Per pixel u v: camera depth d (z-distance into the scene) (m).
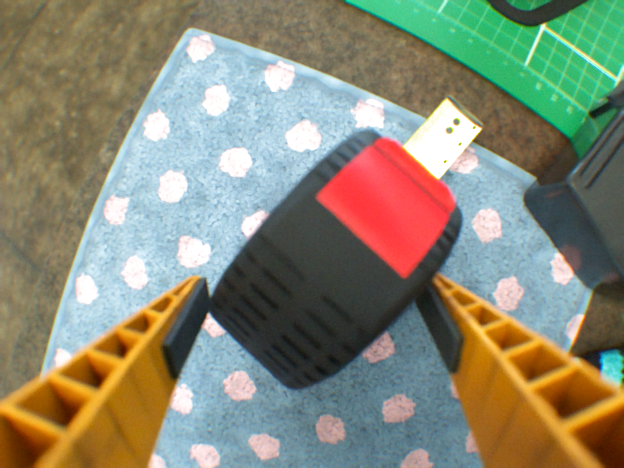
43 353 0.152
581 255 0.117
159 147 0.147
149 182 0.146
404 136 0.139
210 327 0.141
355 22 0.148
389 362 0.135
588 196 0.100
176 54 0.149
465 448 0.131
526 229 0.134
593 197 0.100
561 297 0.131
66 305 0.147
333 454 0.135
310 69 0.144
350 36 0.148
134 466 0.051
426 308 0.090
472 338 0.065
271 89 0.144
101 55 1.142
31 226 1.127
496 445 0.051
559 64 0.138
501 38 0.140
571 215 0.109
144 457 0.055
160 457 0.140
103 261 0.147
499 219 0.135
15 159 1.151
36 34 1.182
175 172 0.146
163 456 0.140
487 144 0.141
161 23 1.128
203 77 0.147
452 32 0.142
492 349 0.057
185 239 0.144
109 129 1.118
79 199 0.154
